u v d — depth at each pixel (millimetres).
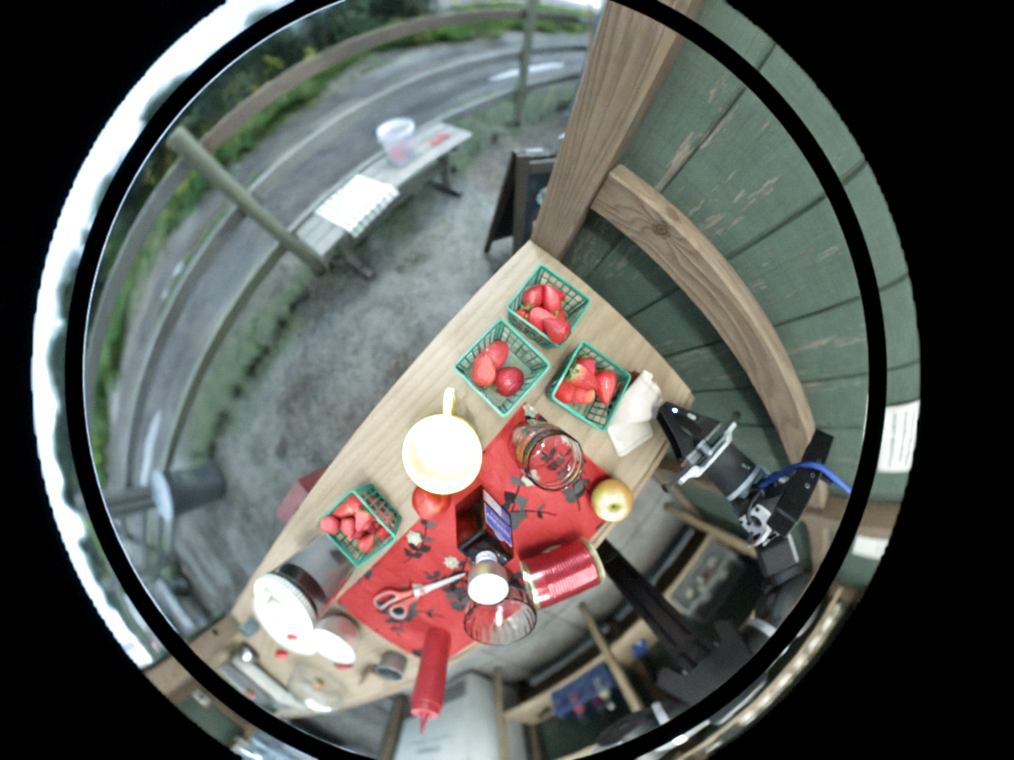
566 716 464
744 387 308
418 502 291
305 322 1325
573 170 228
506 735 442
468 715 599
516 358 377
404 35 465
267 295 1352
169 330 637
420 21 416
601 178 215
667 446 357
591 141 178
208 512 1133
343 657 245
